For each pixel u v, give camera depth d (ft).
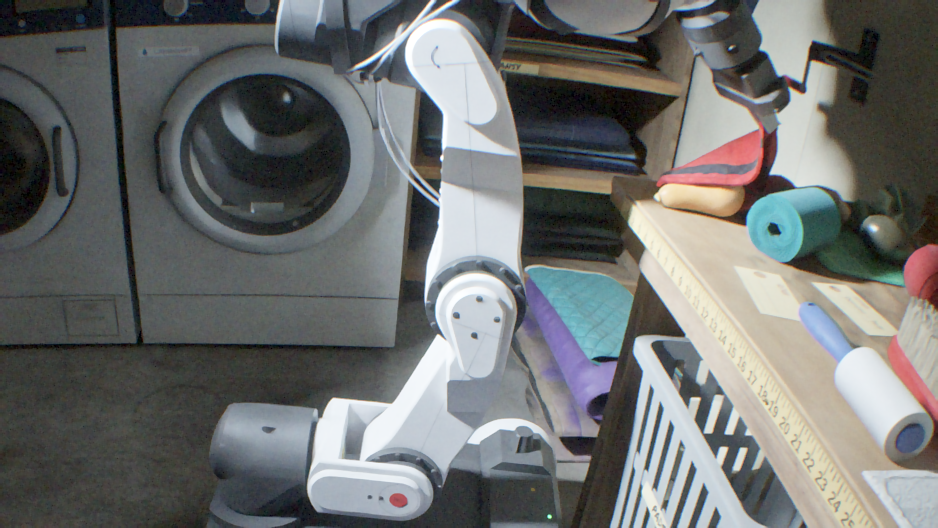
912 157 3.664
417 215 8.008
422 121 7.507
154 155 5.901
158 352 7.042
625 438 4.347
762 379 2.289
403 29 2.874
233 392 6.615
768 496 4.466
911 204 3.239
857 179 4.244
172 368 6.852
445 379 3.961
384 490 4.260
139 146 5.843
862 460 1.926
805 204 2.804
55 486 5.618
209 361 6.962
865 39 3.853
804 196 2.843
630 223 3.325
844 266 2.978
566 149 7.263
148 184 6.055
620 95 7.974
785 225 2.831
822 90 4.469
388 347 7.291
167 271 6.568
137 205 6.166
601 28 2.060
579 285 6.667
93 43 5.273
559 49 6.720
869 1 3.738
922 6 3.265
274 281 6.682
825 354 2.362
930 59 3.317
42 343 6.953
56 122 5.532
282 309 6.868
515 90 7.656
